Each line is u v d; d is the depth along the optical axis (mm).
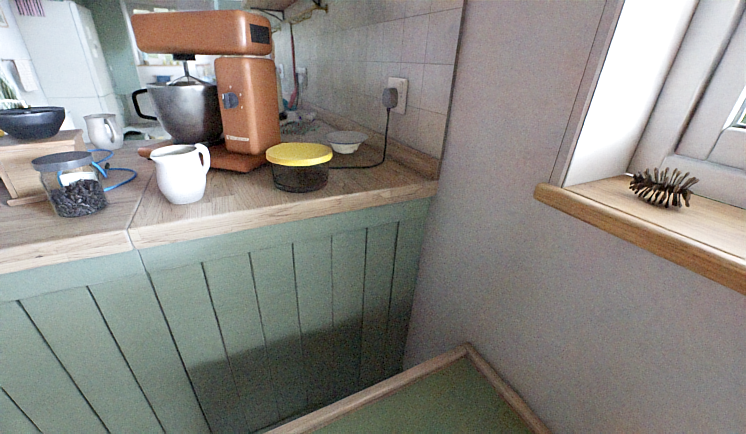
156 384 605
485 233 591
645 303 359
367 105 931
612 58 362
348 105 1063
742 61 381
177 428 684
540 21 420
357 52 932
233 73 607
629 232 345
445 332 772
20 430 513
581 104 392
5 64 2970
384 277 780
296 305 686
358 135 875
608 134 435
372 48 844
